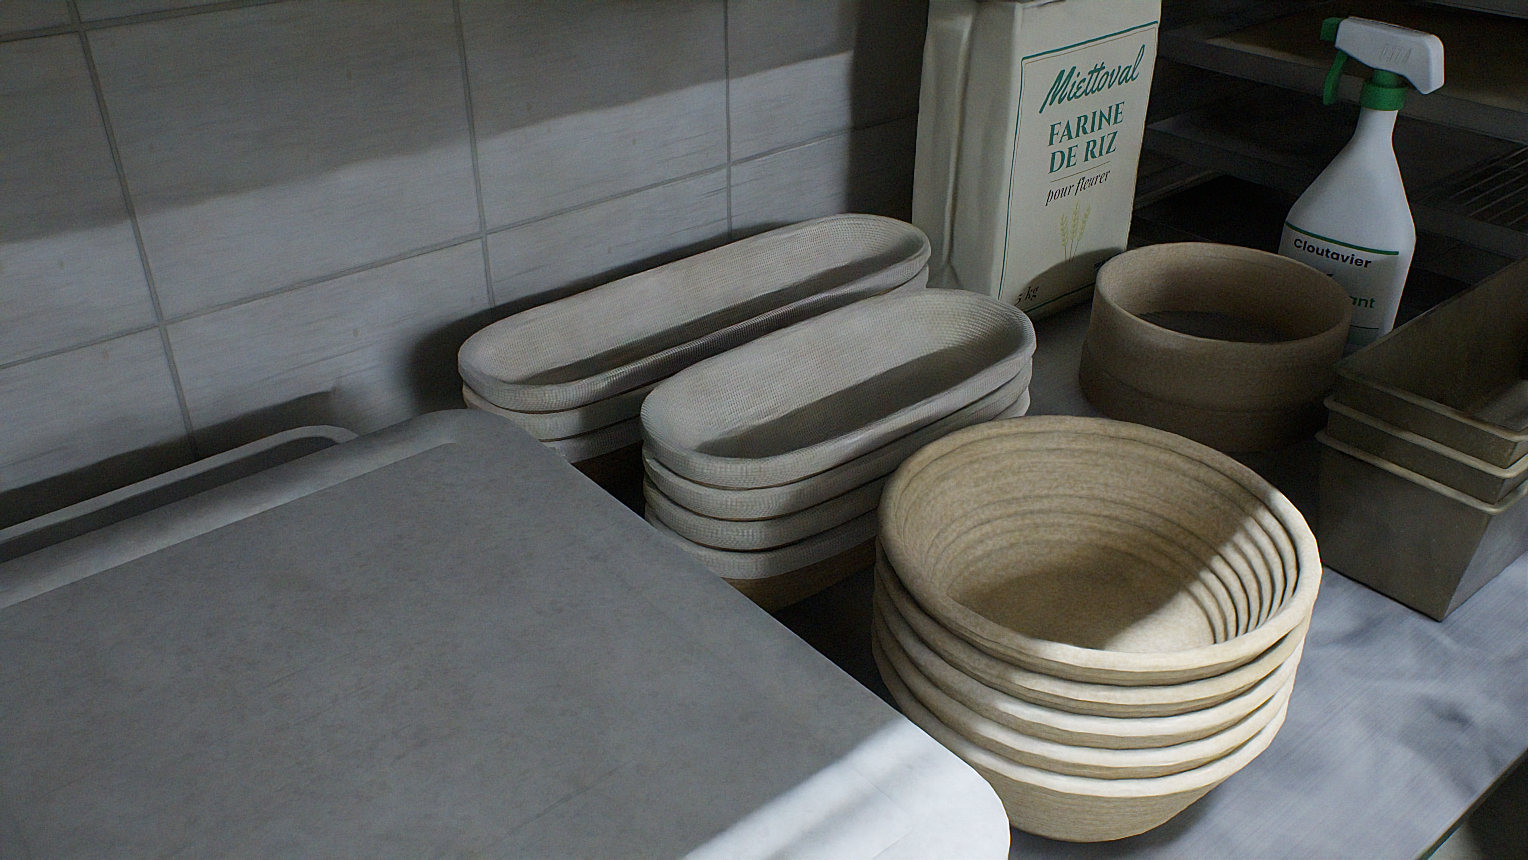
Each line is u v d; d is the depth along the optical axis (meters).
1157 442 0.730
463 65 0.980
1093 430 0.742
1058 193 1.133
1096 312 1.056
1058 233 1.156
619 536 0.616
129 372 0.908
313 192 0.942
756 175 1.212
